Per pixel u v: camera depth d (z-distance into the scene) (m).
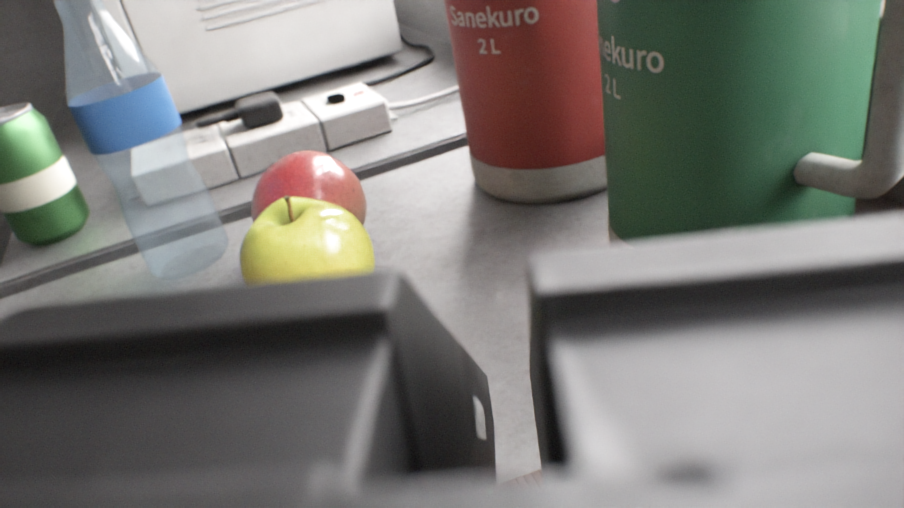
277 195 0.430
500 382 0.331
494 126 0.463
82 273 0.525
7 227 2.504
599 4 0.317
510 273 0.413
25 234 0.572
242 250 0.376
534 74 0.429
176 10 0.775
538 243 0.437
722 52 0.273
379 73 0.867
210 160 0.616
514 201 0.491
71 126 0.930
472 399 0.084
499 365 0.342
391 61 0.907
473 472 0.074
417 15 1.114
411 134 0.655
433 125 0.665
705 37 0.273
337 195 0.433
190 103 0.825
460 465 0.062
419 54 0.911
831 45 0.268
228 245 0.520
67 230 0.582
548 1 0.404
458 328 0.375
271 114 0.643
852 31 0.269
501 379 0.333
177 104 0.820
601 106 0.446
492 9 0.416
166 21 0.776
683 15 0.273
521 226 0.460
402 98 0.759
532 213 0.473
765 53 0.269
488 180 0.495
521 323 0.368
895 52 0.223
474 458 0.077
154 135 0.438
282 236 0.362
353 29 0.856
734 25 0.266
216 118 0.638
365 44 0.870
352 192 0.445
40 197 0.560
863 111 0.300
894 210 0.393
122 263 0.527
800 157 0.292
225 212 0.584
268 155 0.633
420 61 0.854
